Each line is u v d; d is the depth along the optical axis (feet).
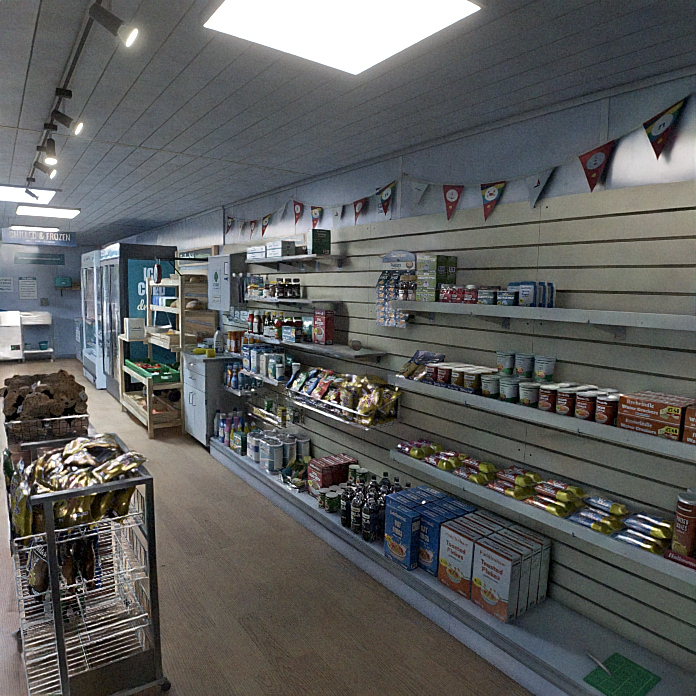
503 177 7.669
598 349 6.539
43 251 31.995
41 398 7.340
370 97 6.889
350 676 6.370
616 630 6.468
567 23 4.743
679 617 5.818
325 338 10.993
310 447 12.667
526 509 6.604
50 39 5.227
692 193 5.518
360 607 7.839
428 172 8.953
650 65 5.518
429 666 6.571
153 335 18.457
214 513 11.031
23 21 4.830
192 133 8.671
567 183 6.822
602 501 6.281
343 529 9.370
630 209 6.097
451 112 7.394
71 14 4.729
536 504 6.543
